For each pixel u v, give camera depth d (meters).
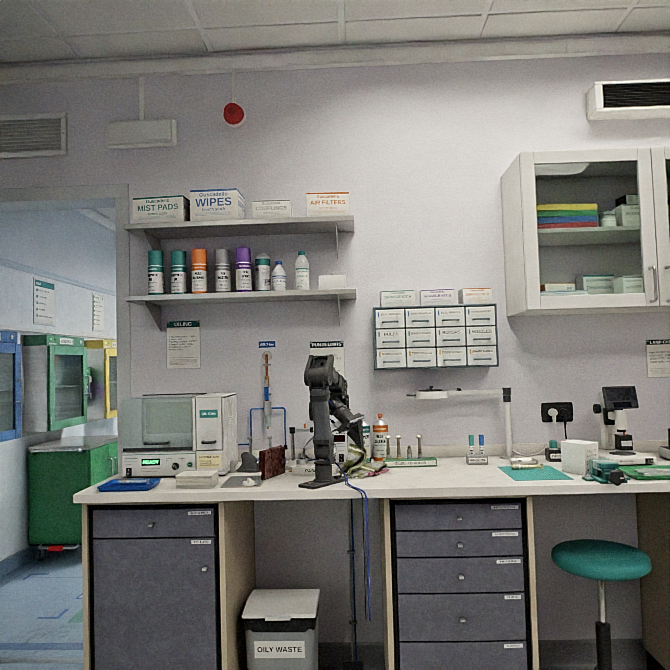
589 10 2.405
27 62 2.688
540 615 2.479
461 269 2.562
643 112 2.484
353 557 2.507
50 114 2.650
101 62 2.675
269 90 2.636
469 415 2.531
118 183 2.644
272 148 2.622
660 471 2.019
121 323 2.606
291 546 2.536
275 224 2.405
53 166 2.660
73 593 3.426
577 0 2.332
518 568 1.949
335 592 2.519
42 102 2.677
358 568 2.519
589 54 2.571
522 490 1.900
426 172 2.589
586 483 1.907
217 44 2.584
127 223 2.626
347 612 2.513
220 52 2.652
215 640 1.980
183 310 2.604
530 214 2.241
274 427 2.563
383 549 2.147
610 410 2.346
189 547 1.995
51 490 3.993
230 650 2.024
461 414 2.533
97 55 2.643
